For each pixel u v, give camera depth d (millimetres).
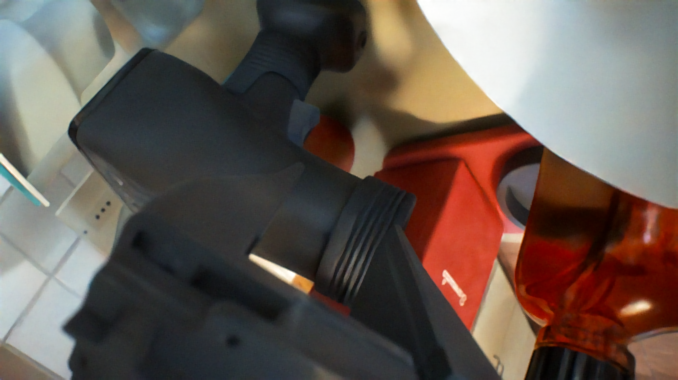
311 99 417
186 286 66
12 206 407
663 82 116
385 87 344
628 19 124
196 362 59
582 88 134
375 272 135
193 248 66
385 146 409
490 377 77
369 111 381
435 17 145
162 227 67
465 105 305
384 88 345
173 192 77
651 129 113
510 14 145
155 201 72
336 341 65
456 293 303
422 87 318
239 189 94
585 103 131
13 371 393
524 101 143
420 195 331
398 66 316
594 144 123
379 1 276
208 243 67
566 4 140
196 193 81
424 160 356
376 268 136
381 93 352
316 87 397
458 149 319
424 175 345
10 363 392
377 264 137
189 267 68
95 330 57
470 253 318
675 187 99
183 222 69
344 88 375
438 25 146
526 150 270
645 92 119
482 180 329
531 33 145
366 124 399
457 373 72
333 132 386
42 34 258
